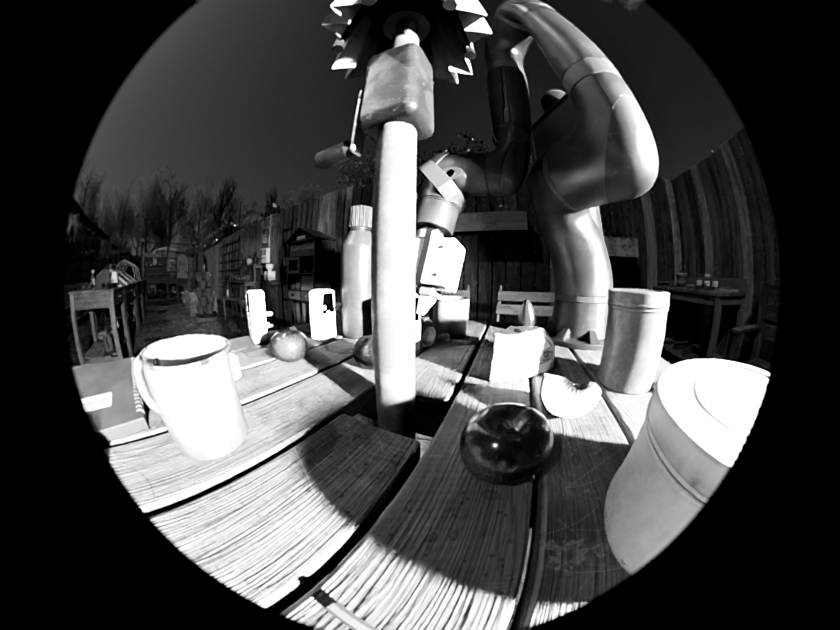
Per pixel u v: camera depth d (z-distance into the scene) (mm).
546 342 240
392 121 161
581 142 210
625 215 1258
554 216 354
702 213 629
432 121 179
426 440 865
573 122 310
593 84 144
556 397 152
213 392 85
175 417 56
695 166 560
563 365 262
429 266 344
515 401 193
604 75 125
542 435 89
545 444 86
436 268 336
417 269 353
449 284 334
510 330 253
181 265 4583
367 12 192
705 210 584
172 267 4005
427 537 58
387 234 166
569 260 361
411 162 171
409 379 177
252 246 3396
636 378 144
